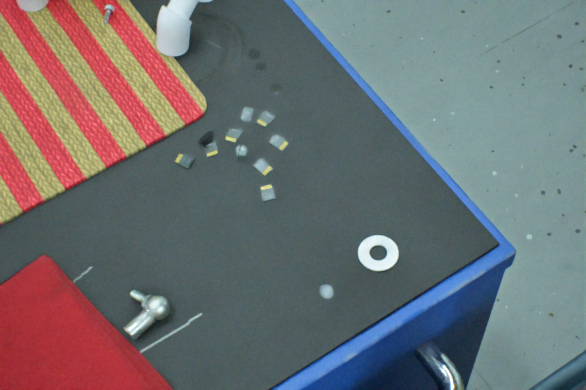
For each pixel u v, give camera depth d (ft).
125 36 3.067
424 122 6.419
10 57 3.036
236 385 2.499
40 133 2.889
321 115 2.914
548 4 6.897
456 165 6.247
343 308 2.599
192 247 2.702
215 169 2.828
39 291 2.617
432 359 2.836
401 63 6.667
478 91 6.534
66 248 2.710
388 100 6.515
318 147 2.857
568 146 6.298
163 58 3.019
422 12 6.889
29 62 3.024
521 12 6.867
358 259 2.671
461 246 2.683
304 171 2.817
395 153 2.840
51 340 2.548
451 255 2.670
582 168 6.213
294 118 2.911
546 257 5.904
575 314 5.714
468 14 6.870
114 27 3.086
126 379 2.488
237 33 3.079
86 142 2.869
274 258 2.679
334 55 3.042
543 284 5.815
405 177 2.798
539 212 6.061
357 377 2.740
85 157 2.843
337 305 2.604
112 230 2.735
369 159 2.832
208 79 2.990
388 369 2.850
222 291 2.633
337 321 2.581
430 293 2.629
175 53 3.013
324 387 2.641
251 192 2.786
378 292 2.620
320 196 2.774
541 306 5.745
